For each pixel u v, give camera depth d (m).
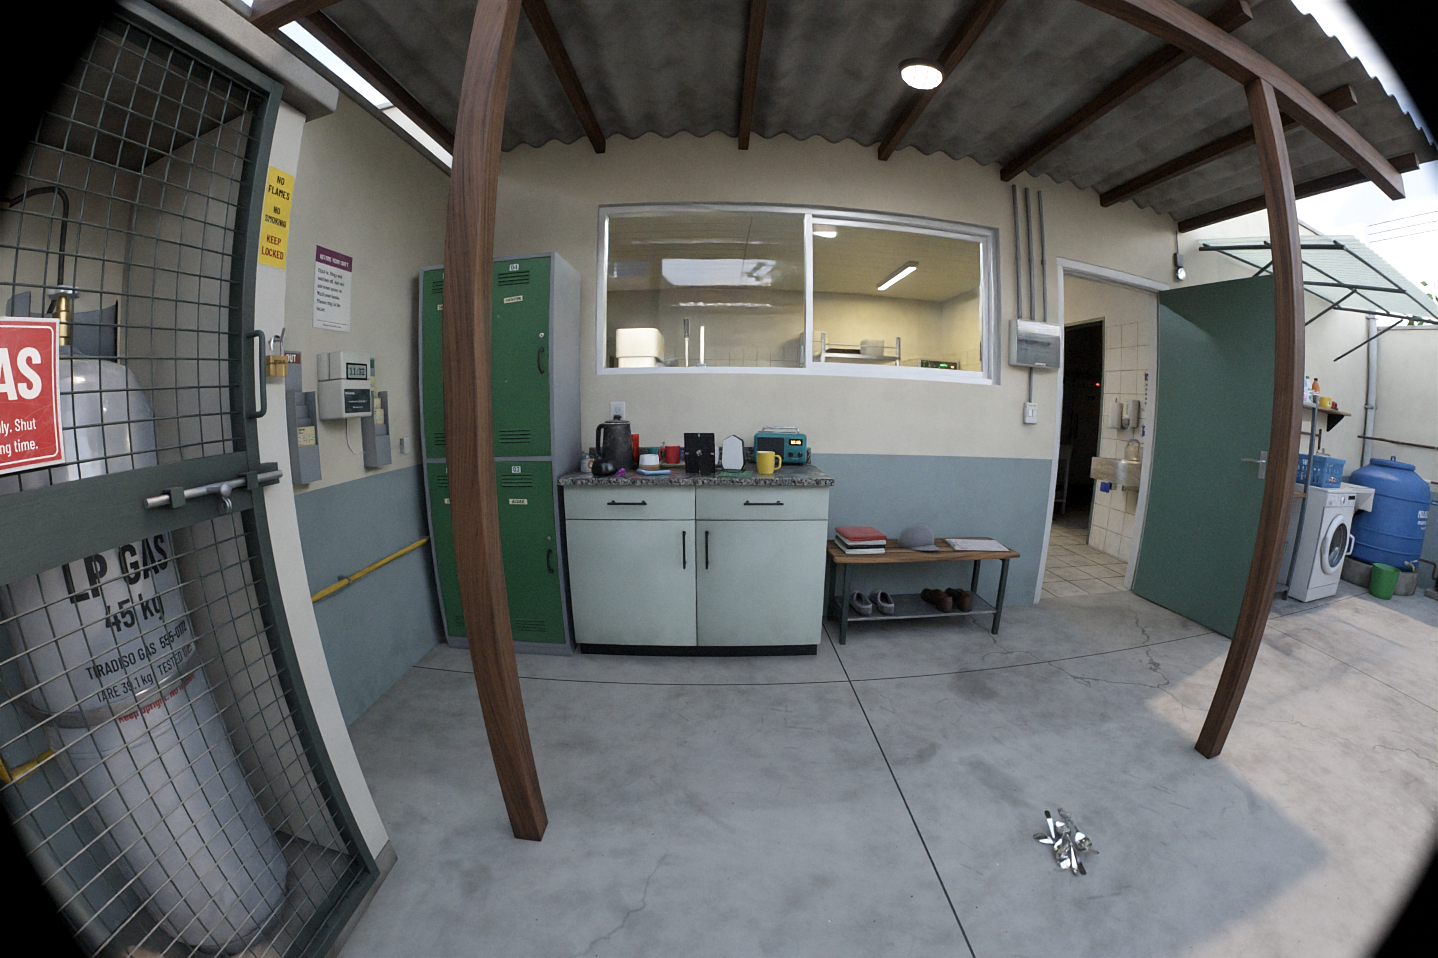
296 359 1.282
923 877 1.028
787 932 0.904
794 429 2.538
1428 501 1.785
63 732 0.333
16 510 0.228
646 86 1.782
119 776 0.396
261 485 0.669
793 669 2.155
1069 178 2.254
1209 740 1.213
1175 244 2.348
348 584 1.534
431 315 1.908
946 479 2.606
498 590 1.041
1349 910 0.446
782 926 0.921
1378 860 0.506
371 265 1.623
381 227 1.640
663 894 1.012
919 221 2.379
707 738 1.667
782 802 1.348
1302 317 0.915
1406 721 0.899
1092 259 2.378
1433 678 1.022
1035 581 2.739
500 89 0.833
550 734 1.637
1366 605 1.973
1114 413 3.492
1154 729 1.441
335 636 1.492
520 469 2.046
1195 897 0.732
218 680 0.785
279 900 0.657
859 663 2.191
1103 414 3.764
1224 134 1.309
